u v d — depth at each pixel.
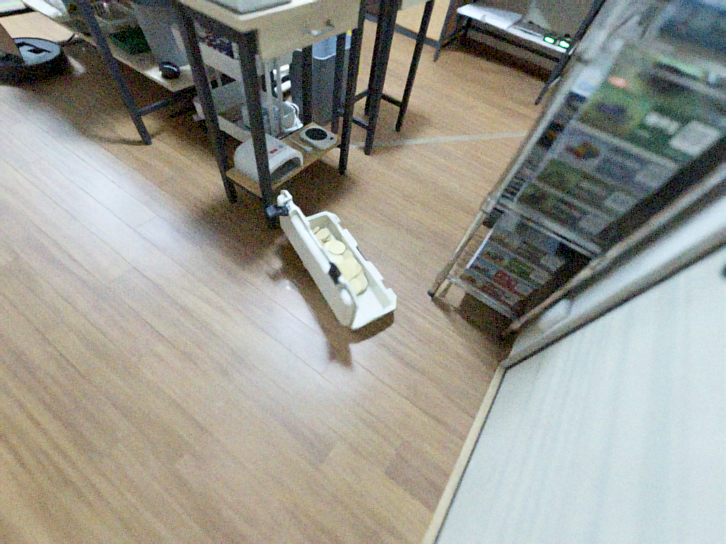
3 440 0.779
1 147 1.331
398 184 1.543
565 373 0.699
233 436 0.849
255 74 0.800
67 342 0.927
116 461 0.785
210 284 1.098
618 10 0.471
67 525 0.708
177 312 1.024
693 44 0.479
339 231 1.224
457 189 1.583
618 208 0.660
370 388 0.969
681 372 0.430
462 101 2.132
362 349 1.037
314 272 1.000
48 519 0.710
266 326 1.038
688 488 0.335
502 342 1.122
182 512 0.747
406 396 0.970
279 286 1.130
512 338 1.080
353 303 0.858
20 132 1.397
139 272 1.087
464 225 1.440
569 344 0.763
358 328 1.065
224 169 1.178
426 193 1.533
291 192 1.411
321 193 1.434
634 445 0.427
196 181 1.371
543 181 0.711
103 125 1.499
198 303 1.052
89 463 0.776
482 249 0.985
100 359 0.913
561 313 0.805
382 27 1.498
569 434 0.562
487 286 1.025
